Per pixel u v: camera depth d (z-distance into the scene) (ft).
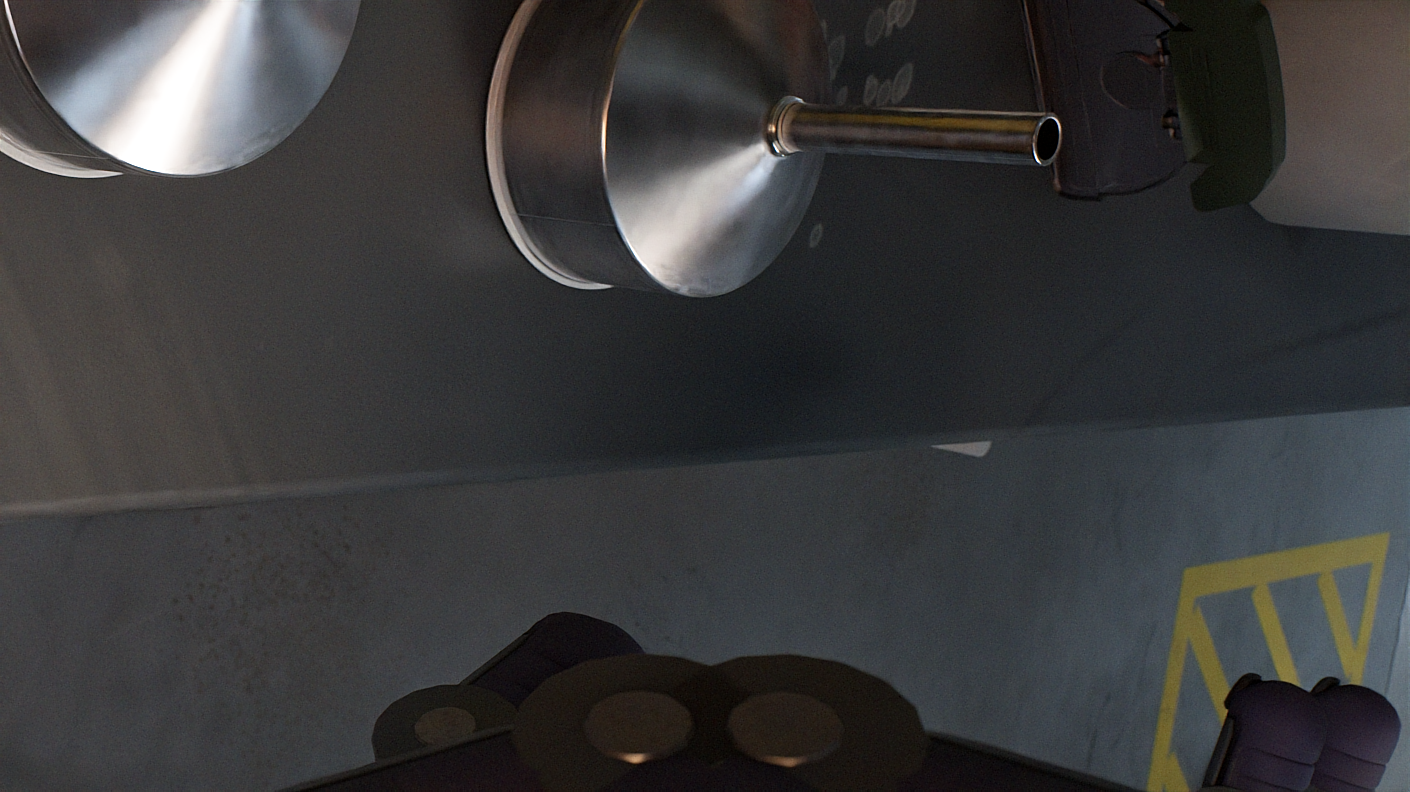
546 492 5.669
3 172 0.963
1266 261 1.834
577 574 5.826
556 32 1.125
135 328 1.031
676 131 1.087
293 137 1.073
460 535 5.477
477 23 1.144
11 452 0.997
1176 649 8.411
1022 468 7.322
